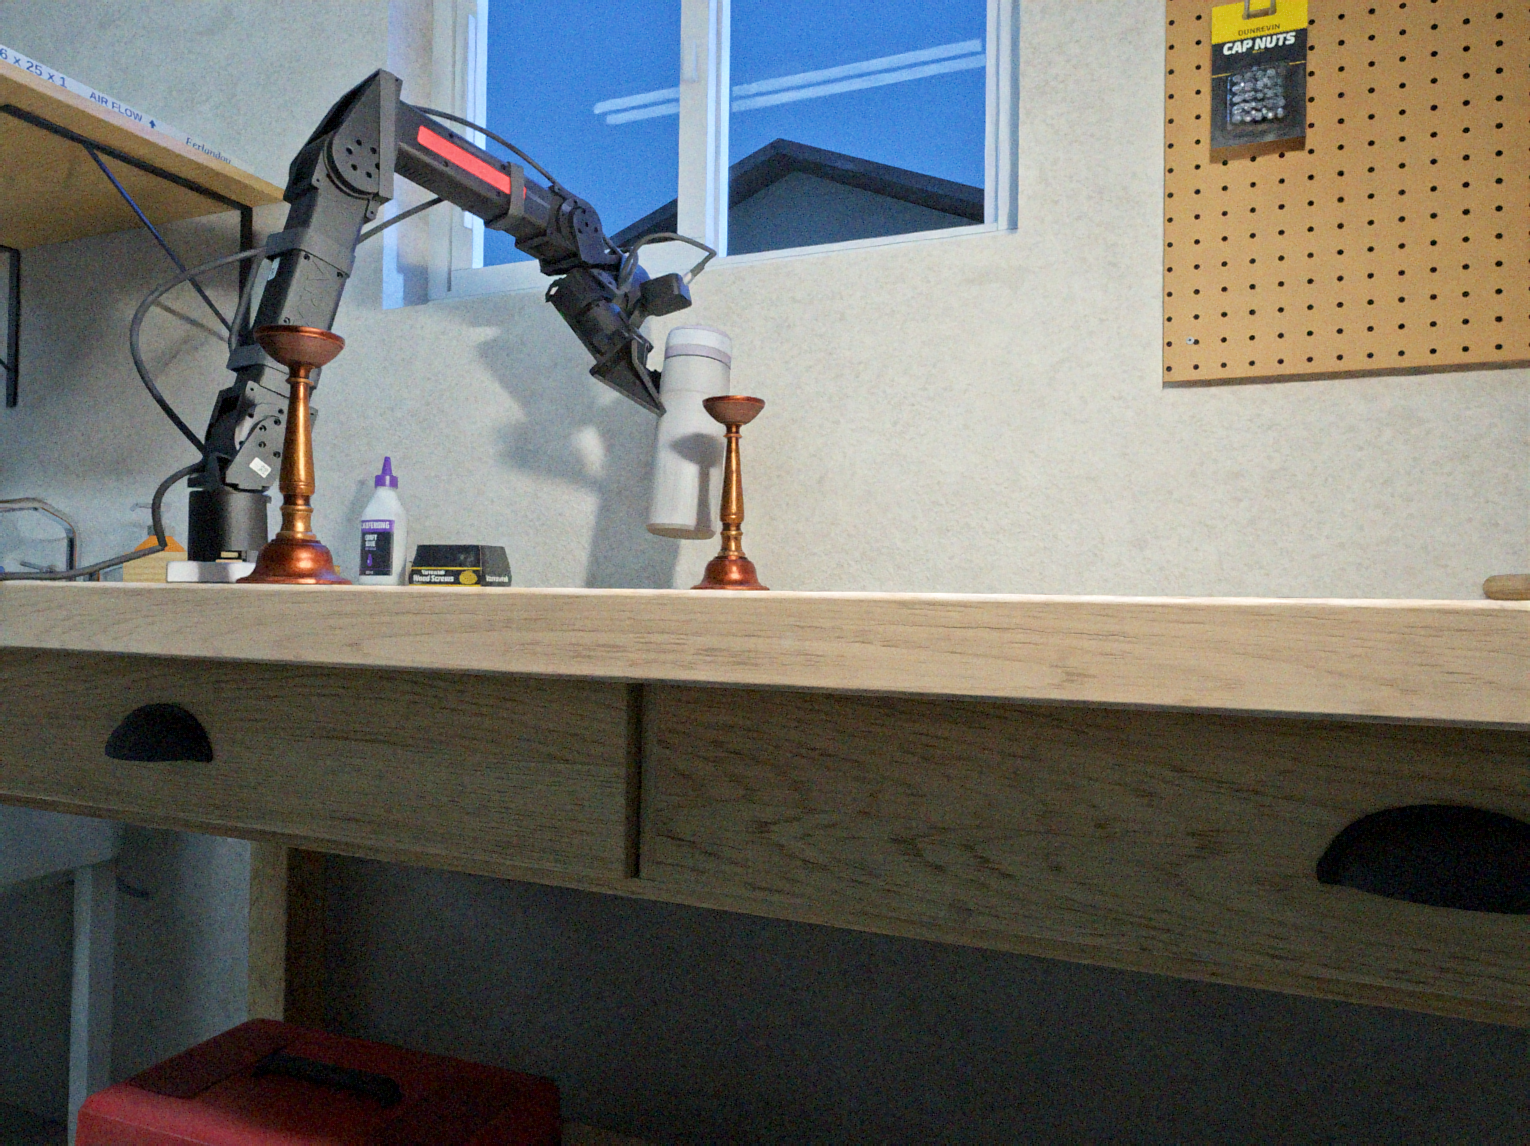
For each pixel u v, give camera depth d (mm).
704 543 1224
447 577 1235
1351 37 950
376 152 879
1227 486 1004
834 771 538
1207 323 992
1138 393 1038
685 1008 1221
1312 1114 965
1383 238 936
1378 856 427
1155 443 1030
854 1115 1137
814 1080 1156
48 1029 1665
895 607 470
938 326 1119
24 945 1692
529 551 1321
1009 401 1088
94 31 1671
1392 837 429
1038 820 497
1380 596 952
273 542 700
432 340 1389
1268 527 989
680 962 1225
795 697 547
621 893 602
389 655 584
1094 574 1051
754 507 1199
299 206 866
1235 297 983
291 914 1333
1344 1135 954
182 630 649
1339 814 448
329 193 865
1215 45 937
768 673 493
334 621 600
